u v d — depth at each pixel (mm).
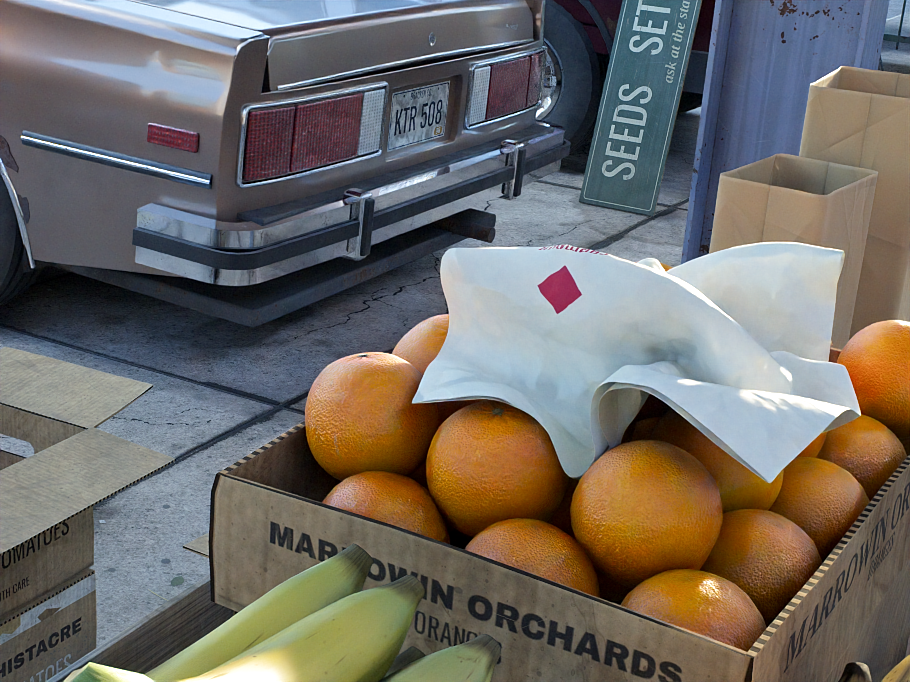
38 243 3471
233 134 3171
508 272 802
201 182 3189
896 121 1311
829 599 722
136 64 3215
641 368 732
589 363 790
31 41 3321
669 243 5038
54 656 2099
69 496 1886
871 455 879
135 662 1362
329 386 789
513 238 4943
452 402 849
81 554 2120
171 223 3194
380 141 3648
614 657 662
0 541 1759
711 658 636
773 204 1200
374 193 3571
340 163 3503
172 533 2736
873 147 1325
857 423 895
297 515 736
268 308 3510
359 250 3517
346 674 509
